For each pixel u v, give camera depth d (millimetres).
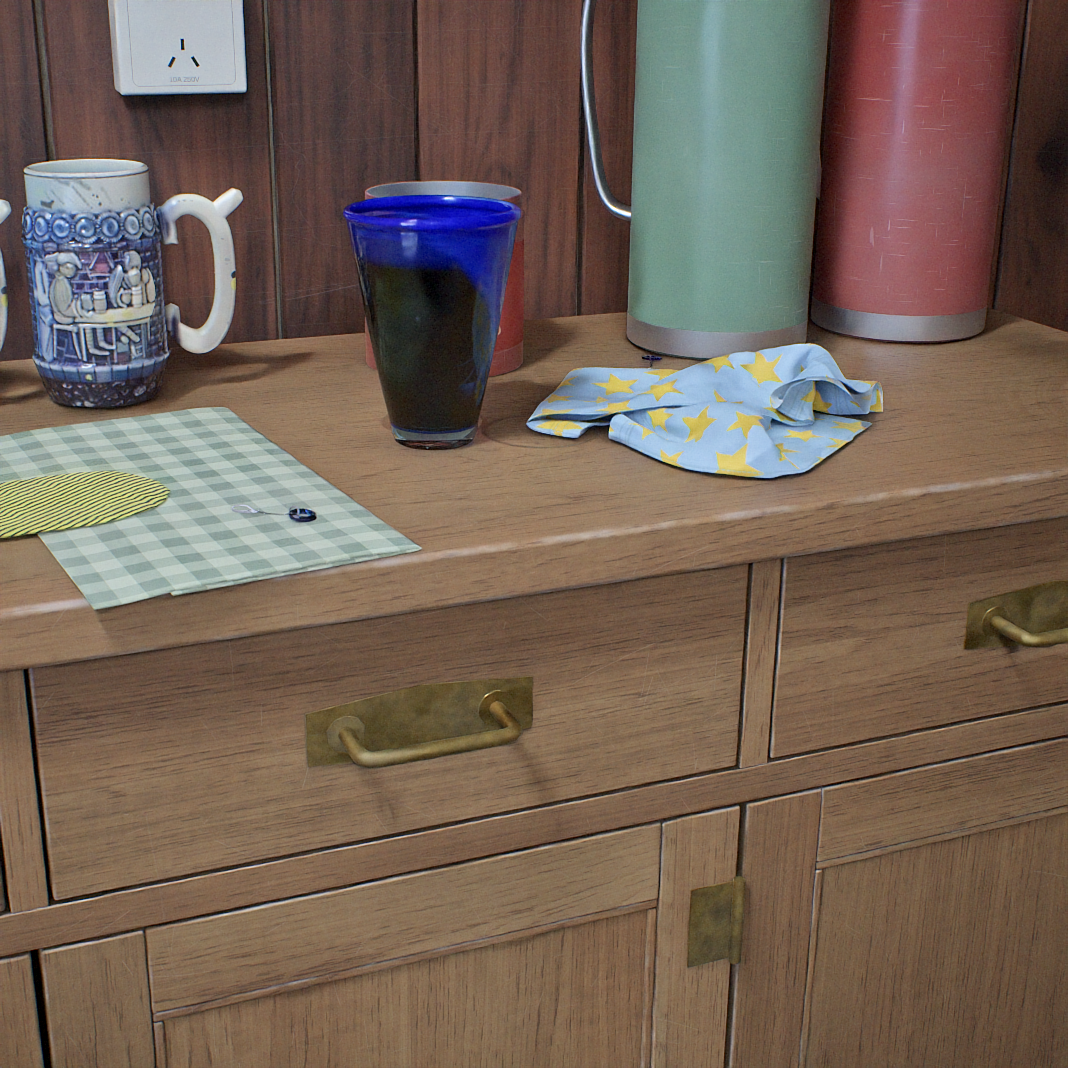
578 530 785
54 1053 779
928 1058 1031
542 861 855
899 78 1110
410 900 831
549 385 1049
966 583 906
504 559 768
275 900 802
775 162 1070
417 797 811
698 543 808
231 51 1087
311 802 788
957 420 979
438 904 838
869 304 1169
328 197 1182
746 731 880
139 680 732
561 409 935
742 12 1031
